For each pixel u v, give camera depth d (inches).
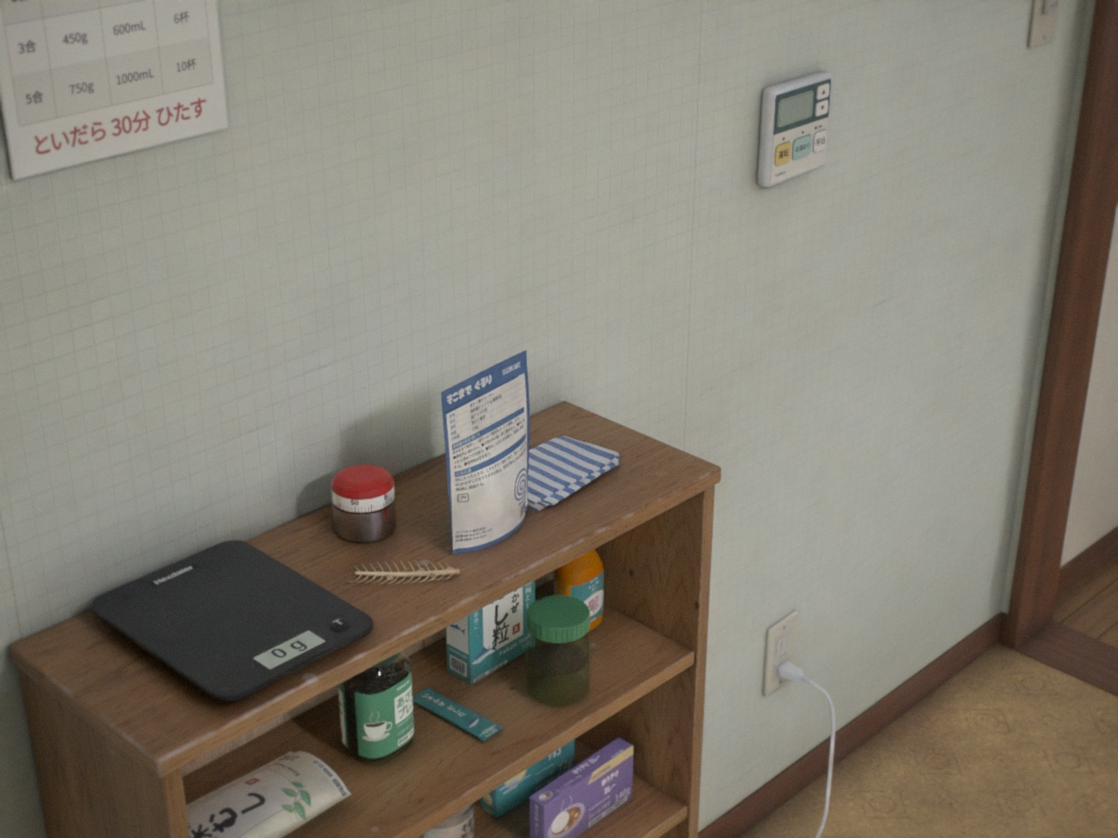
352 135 62.97
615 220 75.59
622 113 73.64
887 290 94.71
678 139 77.01
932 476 105.88
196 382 61.33
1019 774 107.44
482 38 66.20
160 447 61.08
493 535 64.82
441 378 70.64
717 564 90.88
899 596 107.84
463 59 65.82
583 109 71.74
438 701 70.70
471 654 71.51
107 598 60.15
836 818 103.51
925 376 101.10
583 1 69.66
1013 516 116.62
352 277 65.22
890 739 110.66
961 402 105.56
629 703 72.09
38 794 62.07
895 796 105.42
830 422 94.76
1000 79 96.39
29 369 56.09
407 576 62.71
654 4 72.90
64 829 61.20
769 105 80.20
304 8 59.55
